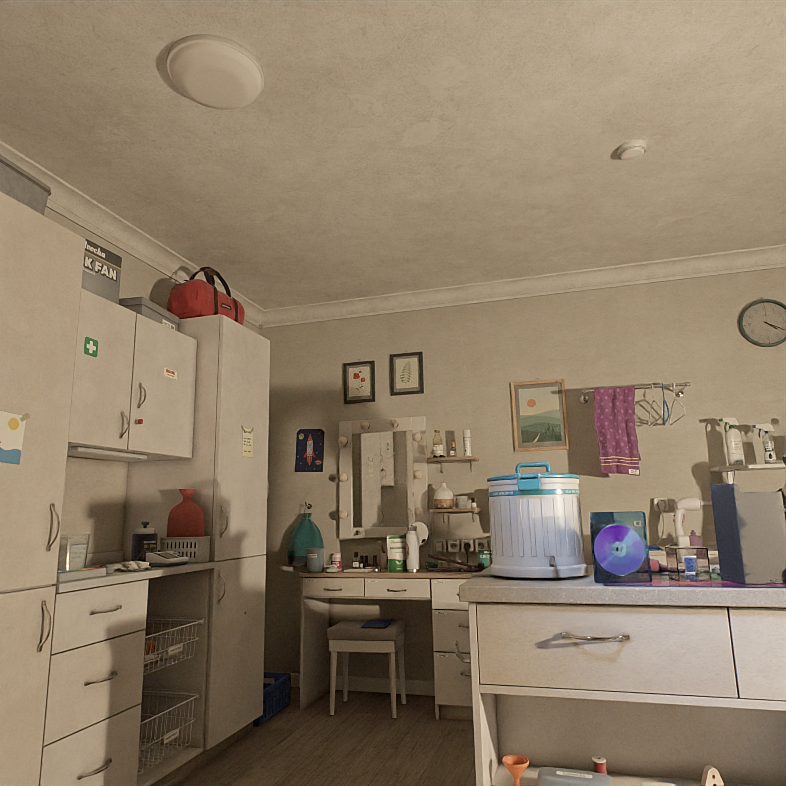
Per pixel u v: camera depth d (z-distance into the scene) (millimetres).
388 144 2498
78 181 2720
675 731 1577
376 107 2269
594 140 2502
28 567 1884
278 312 4467
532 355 3922
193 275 3377
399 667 3580
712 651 1355
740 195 2972
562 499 1638
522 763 1525
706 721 1562
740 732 1537
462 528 3845
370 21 1873
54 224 2085
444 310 4151
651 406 3465
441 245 3453
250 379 3298
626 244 3494
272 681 3999
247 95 2091
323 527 4109
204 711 2715
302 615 3587
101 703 2122
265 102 2228
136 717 2280
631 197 2968
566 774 1494
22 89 2134
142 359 2679
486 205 3014
